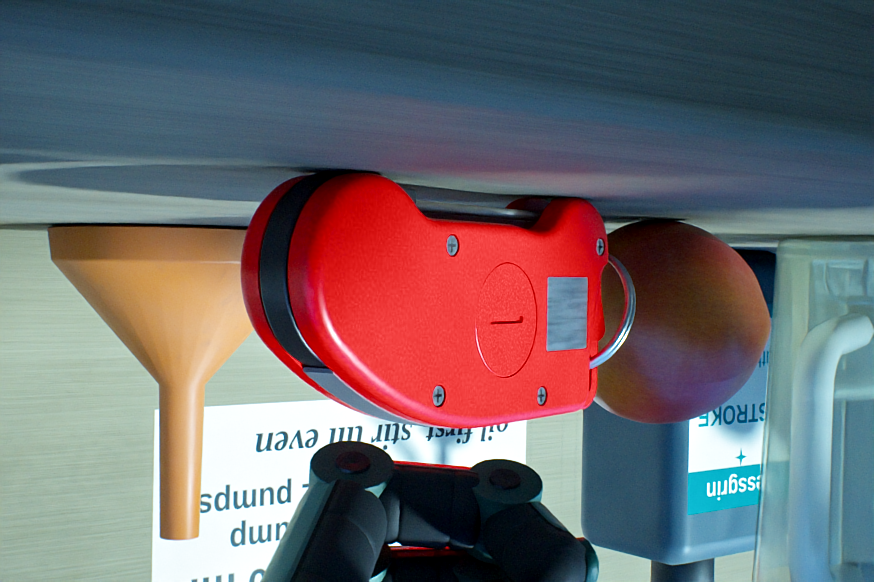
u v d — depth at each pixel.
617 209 0.360
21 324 0.690
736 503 0.782
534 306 0.288
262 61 0.127
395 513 0.193
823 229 0.470
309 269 0.226
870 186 0.256
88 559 0.717
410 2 0.137
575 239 0.304
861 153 0.195
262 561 0.788
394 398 0.246
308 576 0.171
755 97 0.175
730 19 0.171
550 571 0.184
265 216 0.235
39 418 0.698
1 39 0.112
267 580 0.172
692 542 0.757
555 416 0.946
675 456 0.753
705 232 0.403
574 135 0.174
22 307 0.690
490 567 0.199
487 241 0.271
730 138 0.176
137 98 0.145
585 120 0.159
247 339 0.779
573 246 0.303
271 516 0.792
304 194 0.234
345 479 0.192
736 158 0.203
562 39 0.151
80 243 0.551
